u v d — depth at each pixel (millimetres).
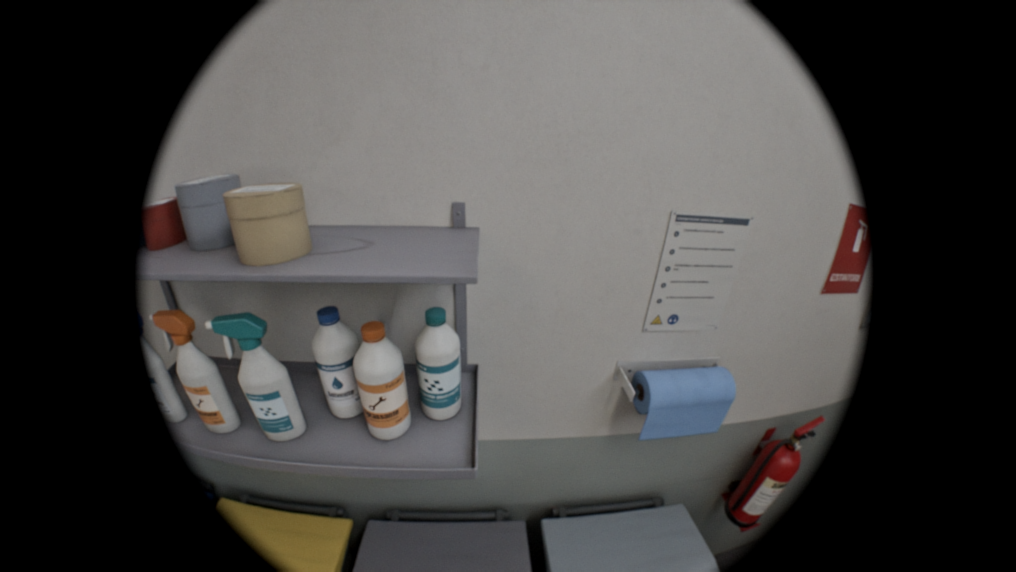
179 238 504
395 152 569
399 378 562
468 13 483
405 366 764
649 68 530
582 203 628
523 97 543
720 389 708
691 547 823
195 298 664
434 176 591
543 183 608
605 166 601
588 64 525
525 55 515
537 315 731
